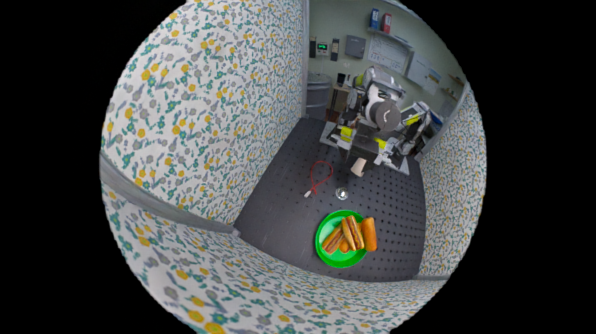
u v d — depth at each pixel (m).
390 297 0.108
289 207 0.535
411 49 0.526
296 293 0.157
